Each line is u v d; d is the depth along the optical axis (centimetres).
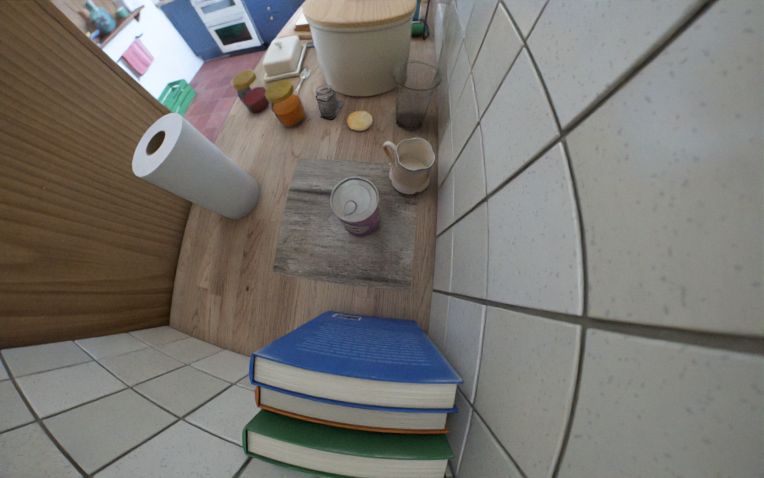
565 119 8.7
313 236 39.6
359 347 19.2
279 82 37.0
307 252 38.9
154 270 32.0
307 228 39.9
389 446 11.9
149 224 30.4
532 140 12.0
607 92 5.9
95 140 17.0
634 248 5.1
